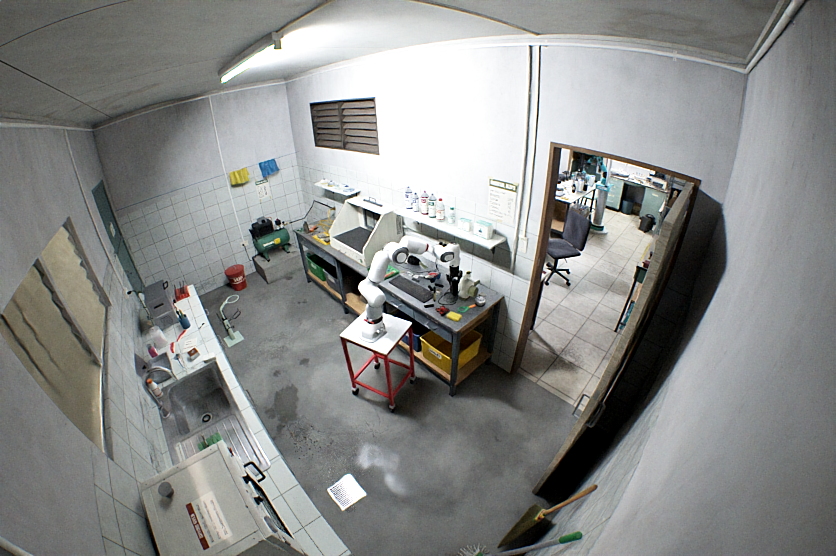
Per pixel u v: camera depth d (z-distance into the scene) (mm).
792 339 202
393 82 2467
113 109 1986
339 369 3023
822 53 127
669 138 1212
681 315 1391
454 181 2469
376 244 3014
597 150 1549
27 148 830
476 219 2460
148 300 2138
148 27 629
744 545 112
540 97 1657
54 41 382
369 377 2927
